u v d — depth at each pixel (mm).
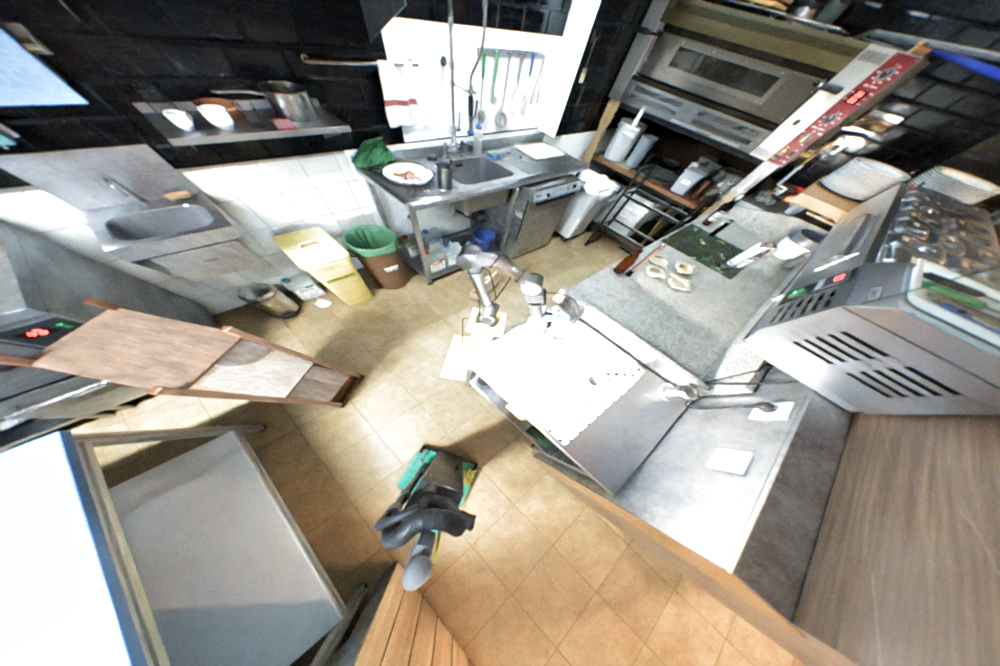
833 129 1372
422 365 1687
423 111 1349
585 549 1270
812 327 526
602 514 1107
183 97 878
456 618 1073
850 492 465
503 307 2077
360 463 1329
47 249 937
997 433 416
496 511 1302
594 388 883
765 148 1470
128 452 1213
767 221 1633
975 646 274
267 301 1522
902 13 1346
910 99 1484
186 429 970
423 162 1523
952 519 363
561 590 1172
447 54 1200
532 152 1829
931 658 282
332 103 1115
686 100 1554
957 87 1378
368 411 1477
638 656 1091
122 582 561
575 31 1385
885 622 321
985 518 346
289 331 1680
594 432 797
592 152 2156
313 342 1662
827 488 488
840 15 1457
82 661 481
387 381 1592
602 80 1675
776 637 484
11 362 577
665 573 1264
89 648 490
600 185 2077
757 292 1356
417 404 1541
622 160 2238
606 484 719
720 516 481
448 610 1082
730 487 523
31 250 877
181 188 1061
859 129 1543
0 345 755
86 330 664
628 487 715
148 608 563
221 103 923
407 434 1440
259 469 1100
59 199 911
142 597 568
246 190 1201
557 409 820
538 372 885
